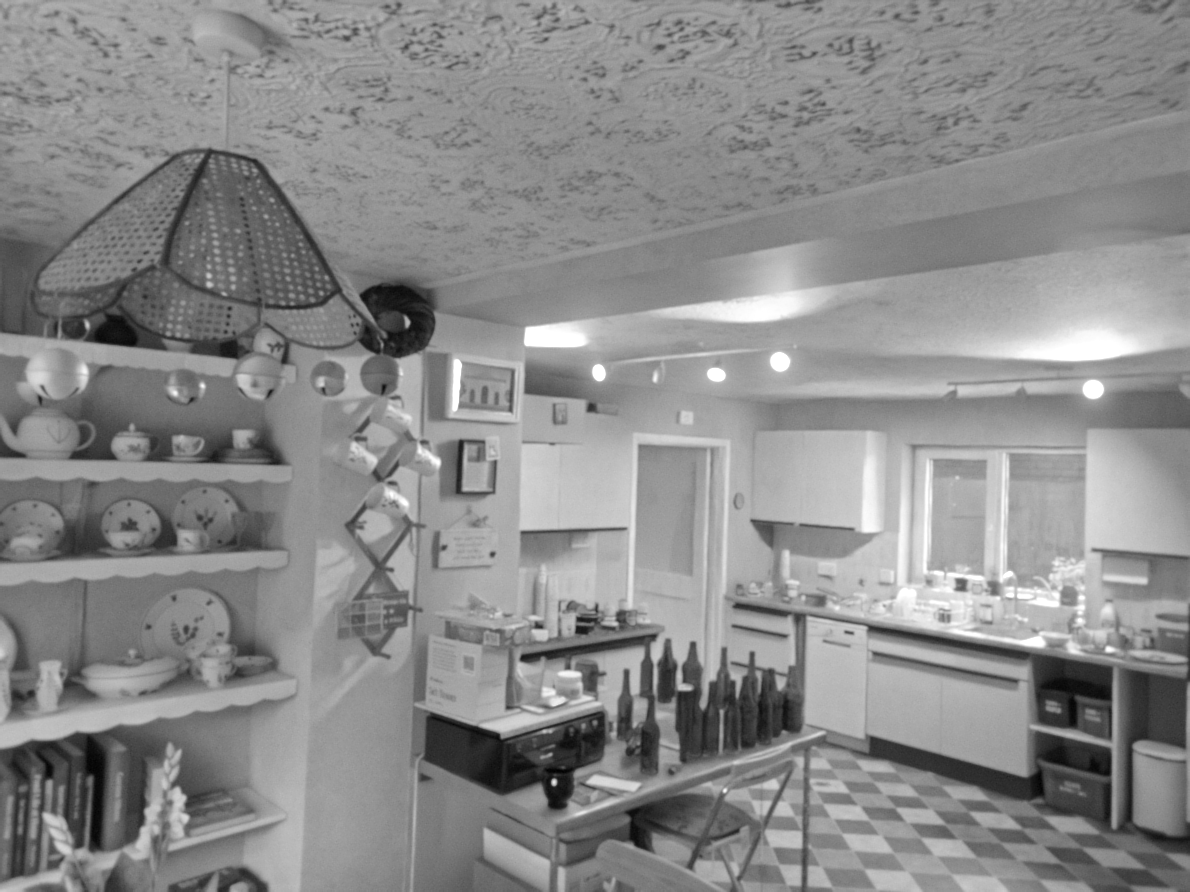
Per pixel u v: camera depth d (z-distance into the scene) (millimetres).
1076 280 2489
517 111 1419
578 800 2518
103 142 1649
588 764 2827
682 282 2305
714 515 6762
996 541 6140
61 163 1783
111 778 2400
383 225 2138
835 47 1177
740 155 1581
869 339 3663
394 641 2819
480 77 1301
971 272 2425
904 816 4925
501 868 2798
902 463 6443
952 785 5452
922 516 6496
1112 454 5196
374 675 2772
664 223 2031
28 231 2356
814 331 3501
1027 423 5831
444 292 2818
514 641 2614
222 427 2822
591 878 2665
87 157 1738
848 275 2165
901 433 6444
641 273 2214
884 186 1719
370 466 2654
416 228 2153
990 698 5358
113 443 2453
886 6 1074
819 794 5198
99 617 2592
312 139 1582
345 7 1119
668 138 1511
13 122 1573
